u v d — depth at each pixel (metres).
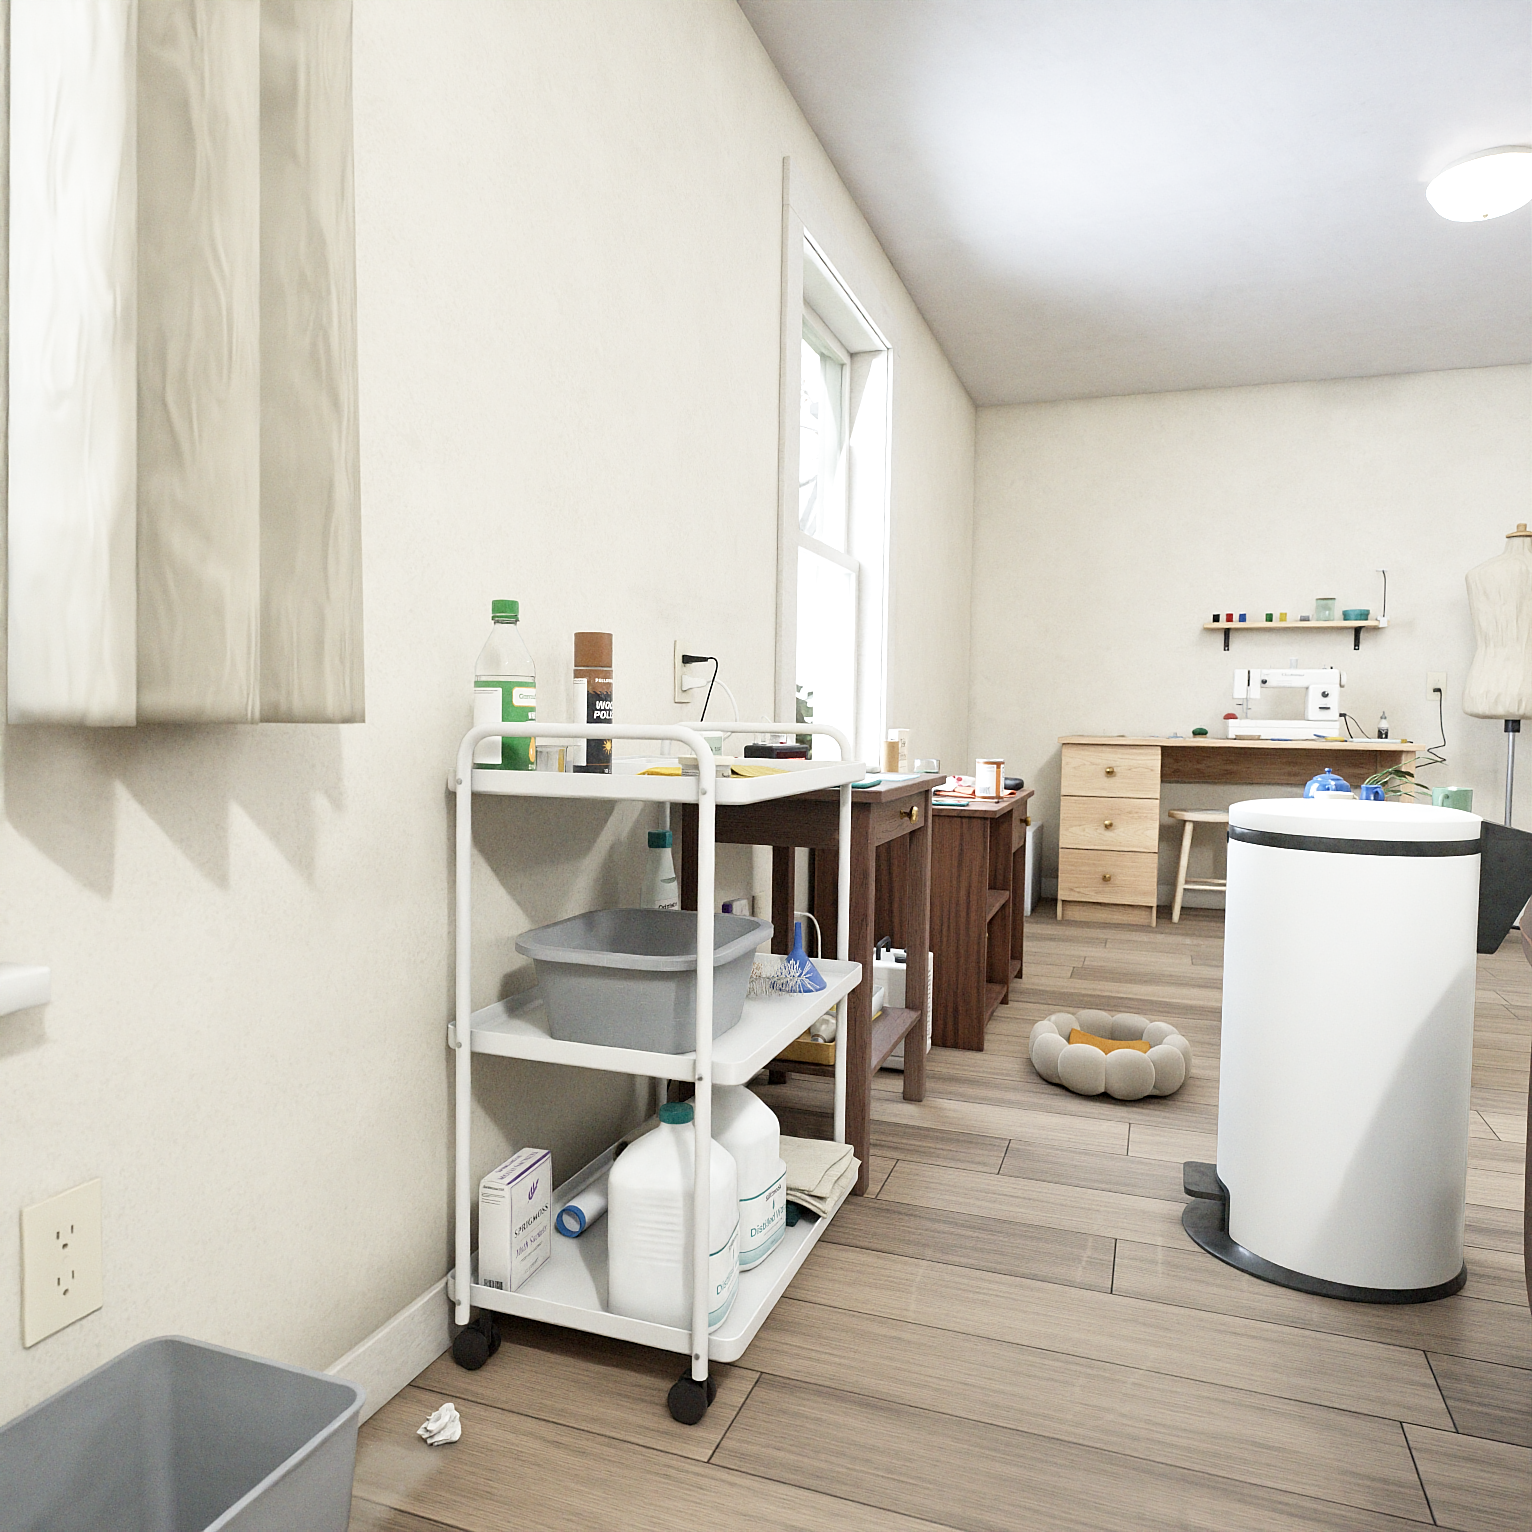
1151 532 4.905
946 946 2.753
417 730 1.349
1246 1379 1.389
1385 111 2.607
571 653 1.694
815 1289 1.591
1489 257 3.412
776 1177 1.529
